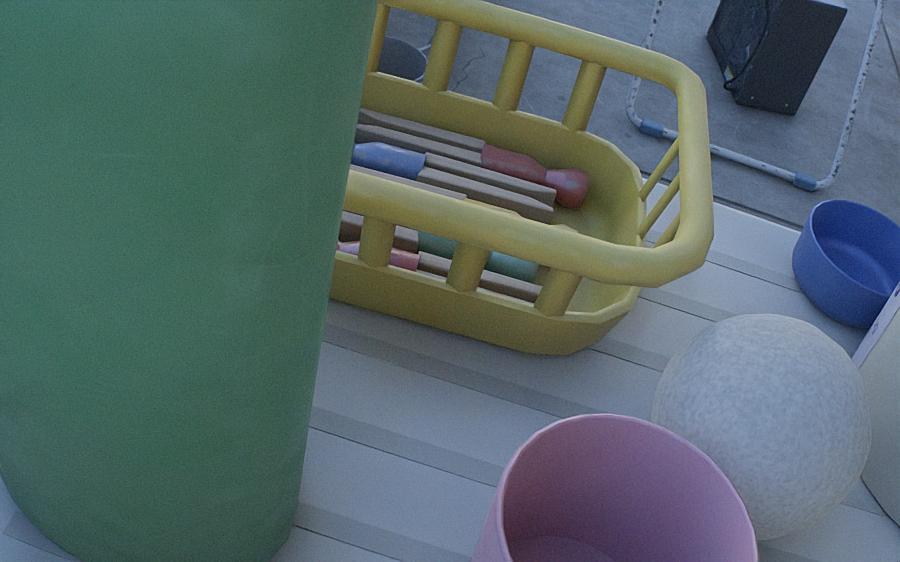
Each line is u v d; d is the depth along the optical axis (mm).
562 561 270
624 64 355
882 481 308
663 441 238
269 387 188
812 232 370
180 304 159
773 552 291
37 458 207
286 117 138
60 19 117
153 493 205
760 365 254
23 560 241
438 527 276
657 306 360
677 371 273
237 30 122
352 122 156
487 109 378
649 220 334
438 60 369
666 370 283
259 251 156
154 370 172
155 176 137
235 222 149
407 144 370
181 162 136
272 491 223
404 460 290
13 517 248
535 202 359
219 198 143
